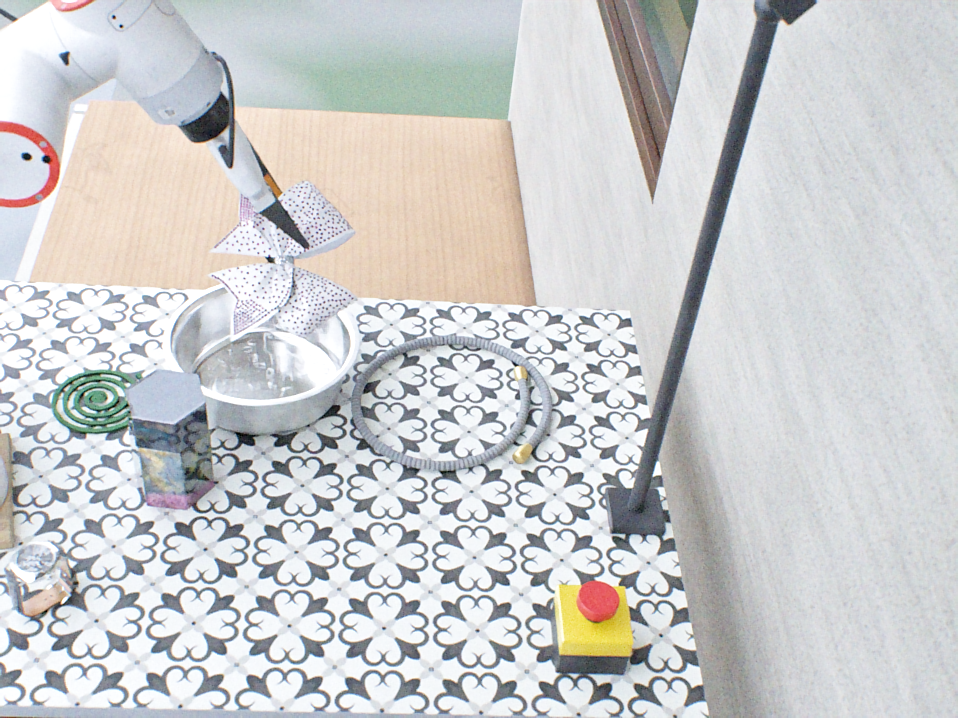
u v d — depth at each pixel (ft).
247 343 4.900
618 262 6.561
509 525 4.329
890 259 3.243
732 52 4.663
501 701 3.805
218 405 4.418
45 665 3.757
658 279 5.694
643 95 6.358
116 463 4.379
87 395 4.596
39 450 4.392
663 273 5.606
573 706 3.815
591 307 7.265
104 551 4.091
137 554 4.094
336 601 4.026
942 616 2.908
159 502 4.228
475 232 10.096
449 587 4.108
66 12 3.299
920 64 3.101
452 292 9.498
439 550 4.219
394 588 4.085
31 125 3.129
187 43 3.481
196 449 4.121
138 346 4.834
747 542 4.332
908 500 3.101
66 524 4.160
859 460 3.404
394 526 4.280
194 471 4.173
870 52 3.406
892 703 3.159
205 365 4.769
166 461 4.081
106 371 4.698
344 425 4.617
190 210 9.974
